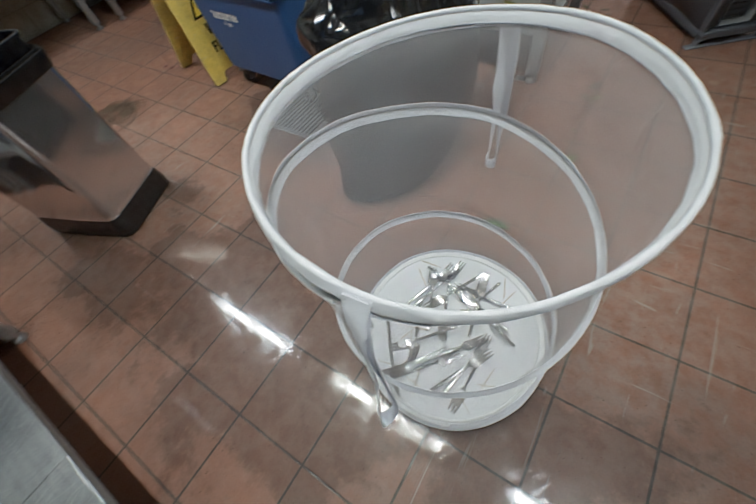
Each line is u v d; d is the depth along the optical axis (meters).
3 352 1.012
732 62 1.215
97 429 0.848
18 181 1.009
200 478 0.756
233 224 1.151
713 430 0.669
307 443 0.762
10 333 0.986
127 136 1.535
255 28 1.253
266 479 0.736
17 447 0.653
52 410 0.892
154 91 1.718
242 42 1.373
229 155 1.354
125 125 1.587
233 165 1.317
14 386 0.732
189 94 1.652
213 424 0.814
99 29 2.264
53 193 1.035
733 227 0.886
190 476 0.761
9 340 0.990
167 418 0.837
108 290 1.079
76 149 1.000
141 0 2.459
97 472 0.794
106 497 0.593
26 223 1.314
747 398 0.688
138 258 1.132
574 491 0.651
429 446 0.725
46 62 0.910
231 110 1.523
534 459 0.686
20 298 1.115
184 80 1.734
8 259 1.221
